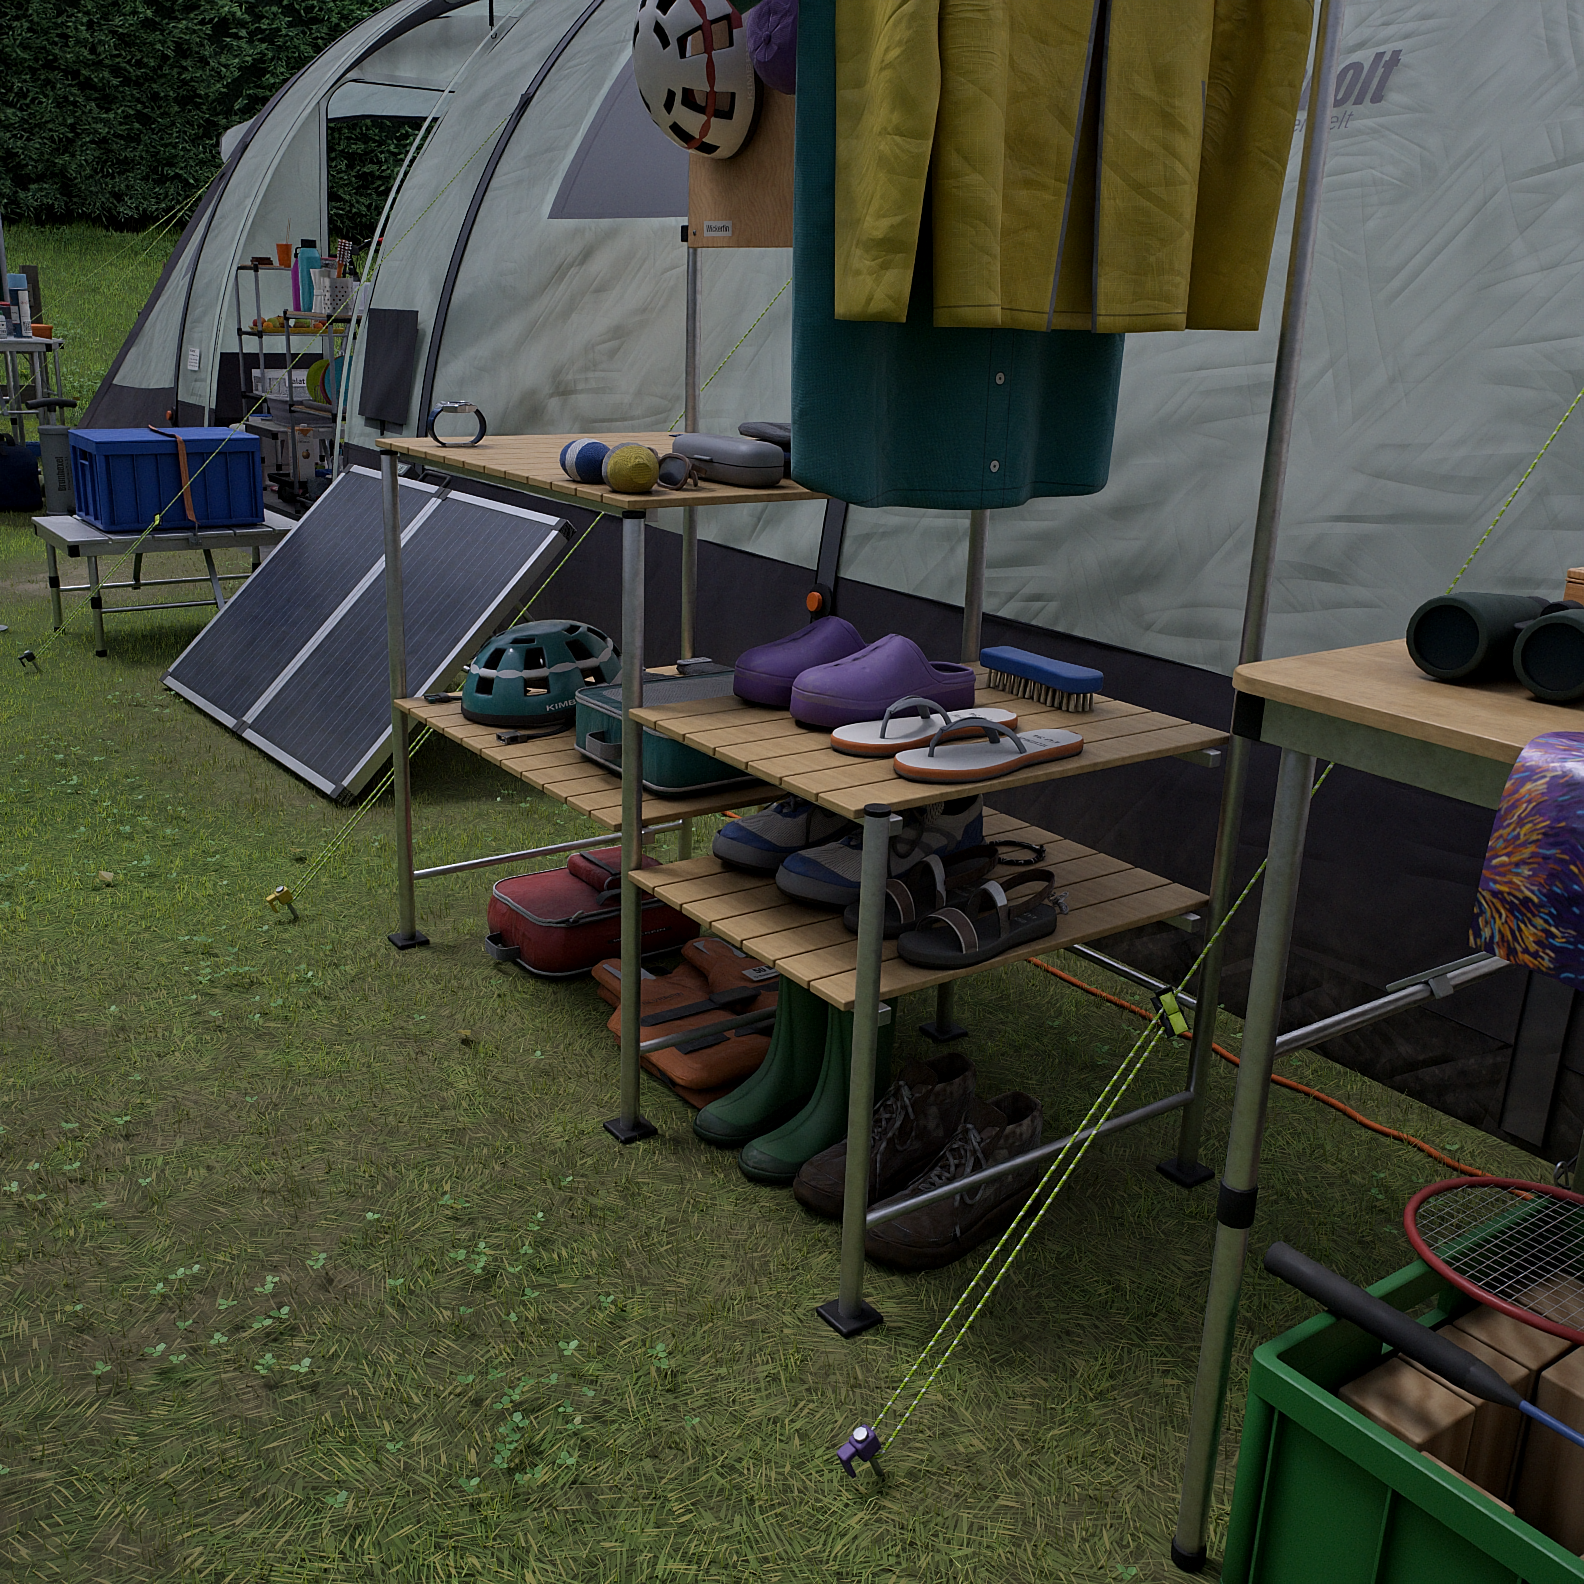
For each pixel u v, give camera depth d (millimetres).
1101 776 2317
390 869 2570
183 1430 1308
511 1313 1443
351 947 2264
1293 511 2042
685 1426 1334
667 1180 1701
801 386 1372
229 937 2269
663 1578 1175
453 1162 1721
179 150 13987
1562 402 1767
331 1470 1270
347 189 14837
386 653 3073
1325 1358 1153
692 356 2300
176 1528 1203
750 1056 1879
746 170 2104
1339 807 1983
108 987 2110
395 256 4438
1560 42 1887
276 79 14047
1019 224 1333
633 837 1681
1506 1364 1196
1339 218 2059
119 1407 1332
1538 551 1771
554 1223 1616
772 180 2061
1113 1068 1987
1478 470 1840
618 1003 2087
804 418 1379
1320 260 2068
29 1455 1274
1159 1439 1326
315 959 2220
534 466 1825
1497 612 984
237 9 13887
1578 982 820
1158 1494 1276
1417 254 1957
